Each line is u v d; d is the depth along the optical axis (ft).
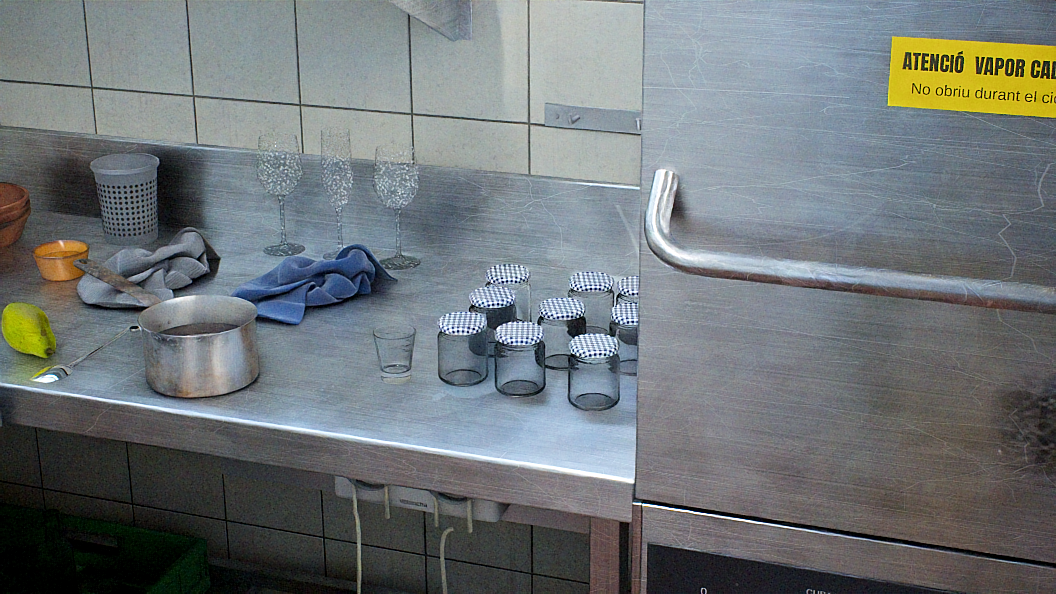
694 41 5.643
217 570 10.002
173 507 10.332
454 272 8.772
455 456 6.593
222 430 6.942
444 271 8.789
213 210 9.427
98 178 9.125
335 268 8.336
